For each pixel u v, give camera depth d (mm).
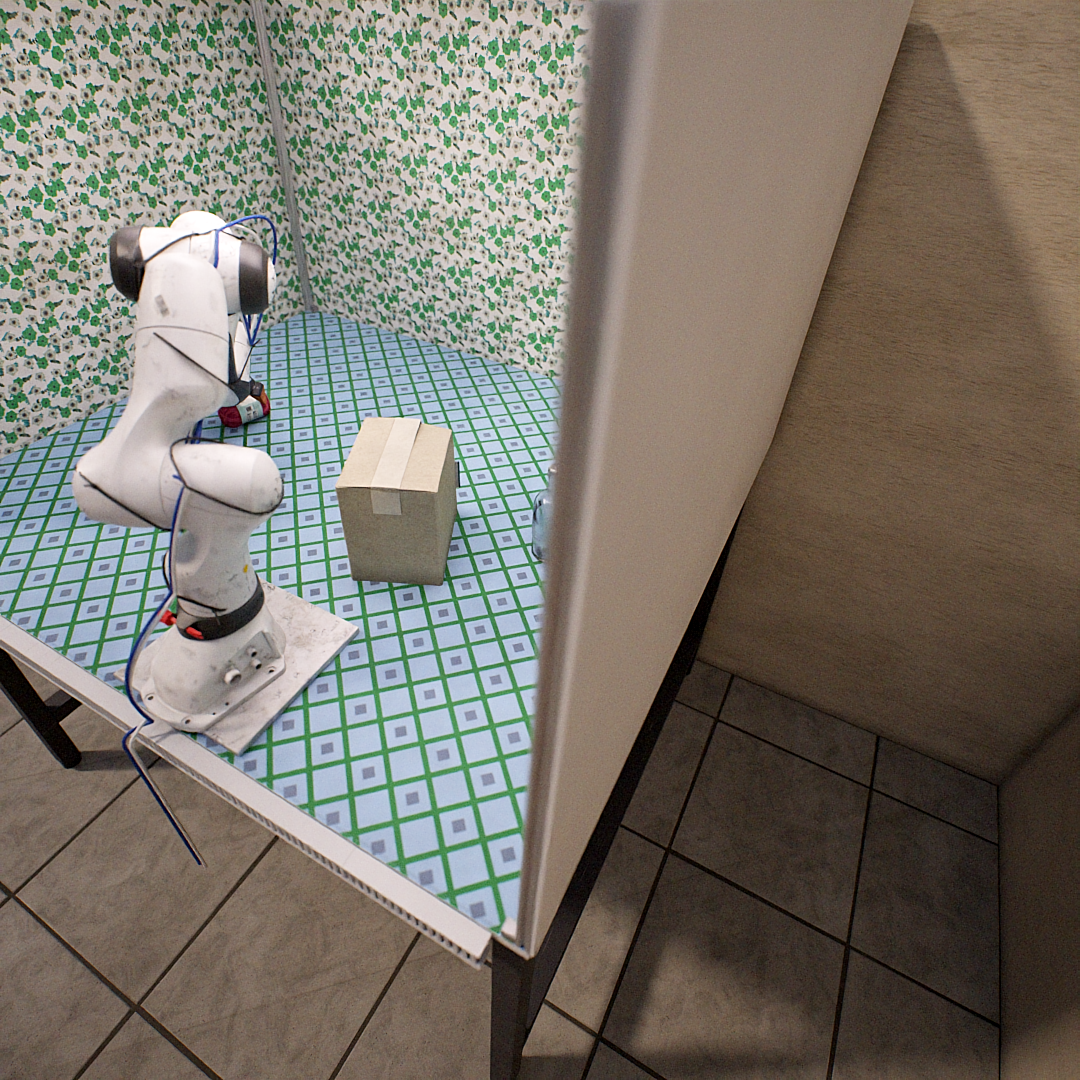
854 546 1716
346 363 1879
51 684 2077
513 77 1459
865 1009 1483
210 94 1633
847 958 1561
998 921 1631
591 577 380
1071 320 1238
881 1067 1403
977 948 1583
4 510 1345
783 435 1646
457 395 1759
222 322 867
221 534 853
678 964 1541
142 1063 1372
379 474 1111
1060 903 1419
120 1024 1422
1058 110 1093
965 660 1738
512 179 1589
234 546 887
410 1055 1397
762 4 305
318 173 1855
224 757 946
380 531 1143
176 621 949
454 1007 1464
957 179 1207
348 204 1864
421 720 1004
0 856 1676
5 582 1193
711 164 318
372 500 1099
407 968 1519
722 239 393
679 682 1887
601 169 247
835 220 1129
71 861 1674
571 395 306
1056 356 1280
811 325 1471
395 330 2039
